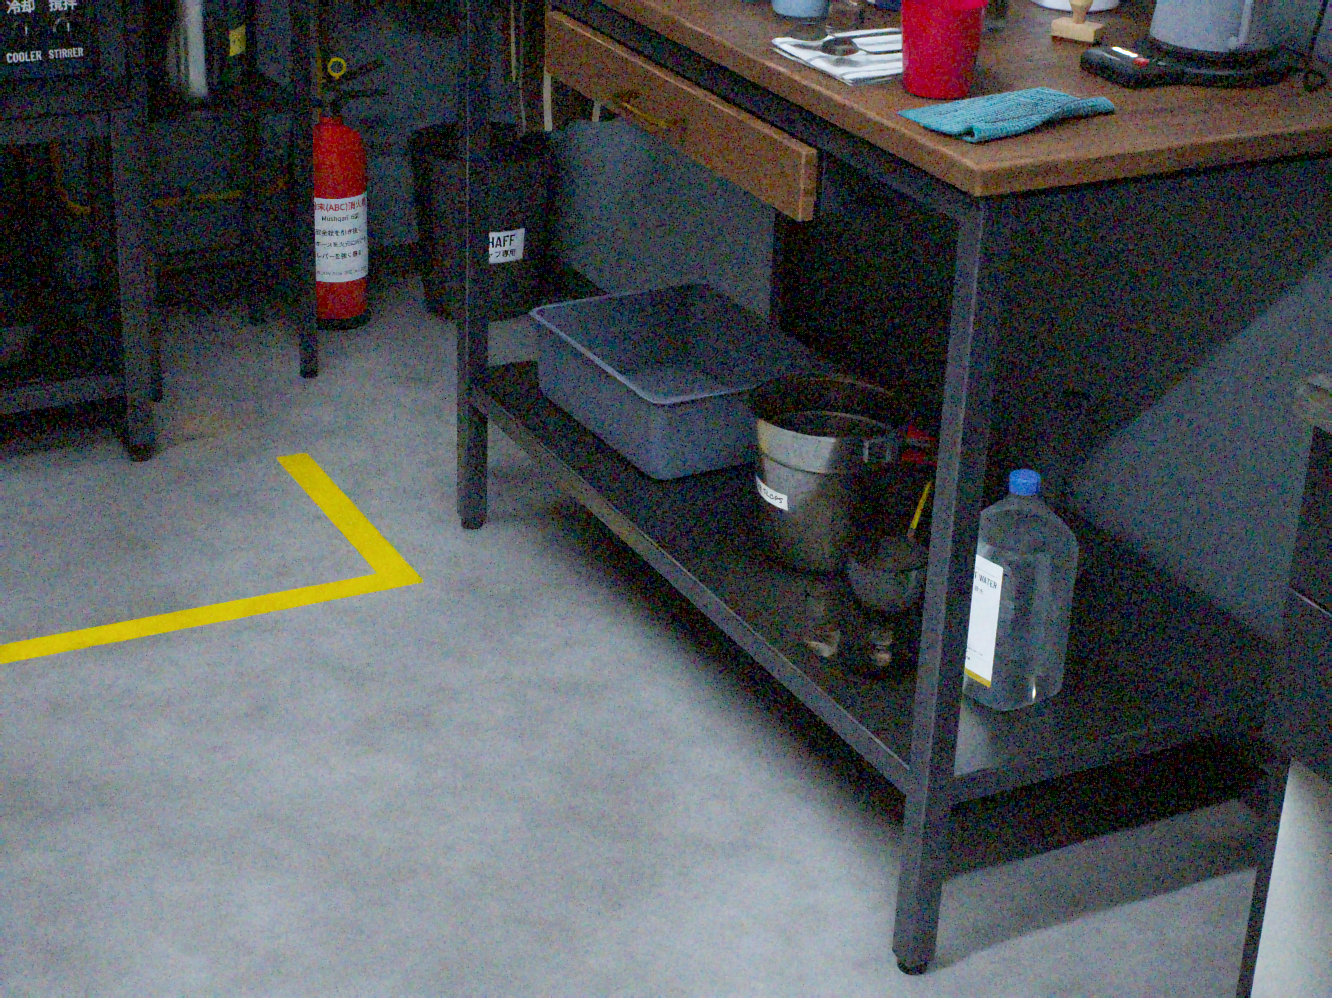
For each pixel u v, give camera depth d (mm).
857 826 2839
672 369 3469
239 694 3063
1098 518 3086
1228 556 2867
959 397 2295
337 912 2641
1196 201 2333
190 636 3196
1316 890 2021
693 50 2623
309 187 3886
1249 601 2846
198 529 3488
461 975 2547
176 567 3376
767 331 3309
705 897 2694
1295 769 1946
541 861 2747
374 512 3562
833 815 2858
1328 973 2074
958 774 2493
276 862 2724
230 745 2950
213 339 4162
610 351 3420
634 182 4111
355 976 2538
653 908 2671
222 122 4215
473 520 3513
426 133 4316
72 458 3694
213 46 3744
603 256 4268
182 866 2710
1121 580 2914
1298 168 2378
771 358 3308
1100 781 2951
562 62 2931
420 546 3465
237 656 3152
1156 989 2571
